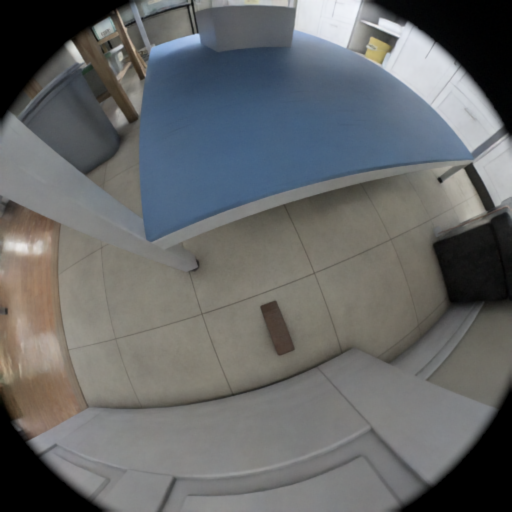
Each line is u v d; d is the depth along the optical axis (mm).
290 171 193
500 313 147
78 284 398
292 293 388
